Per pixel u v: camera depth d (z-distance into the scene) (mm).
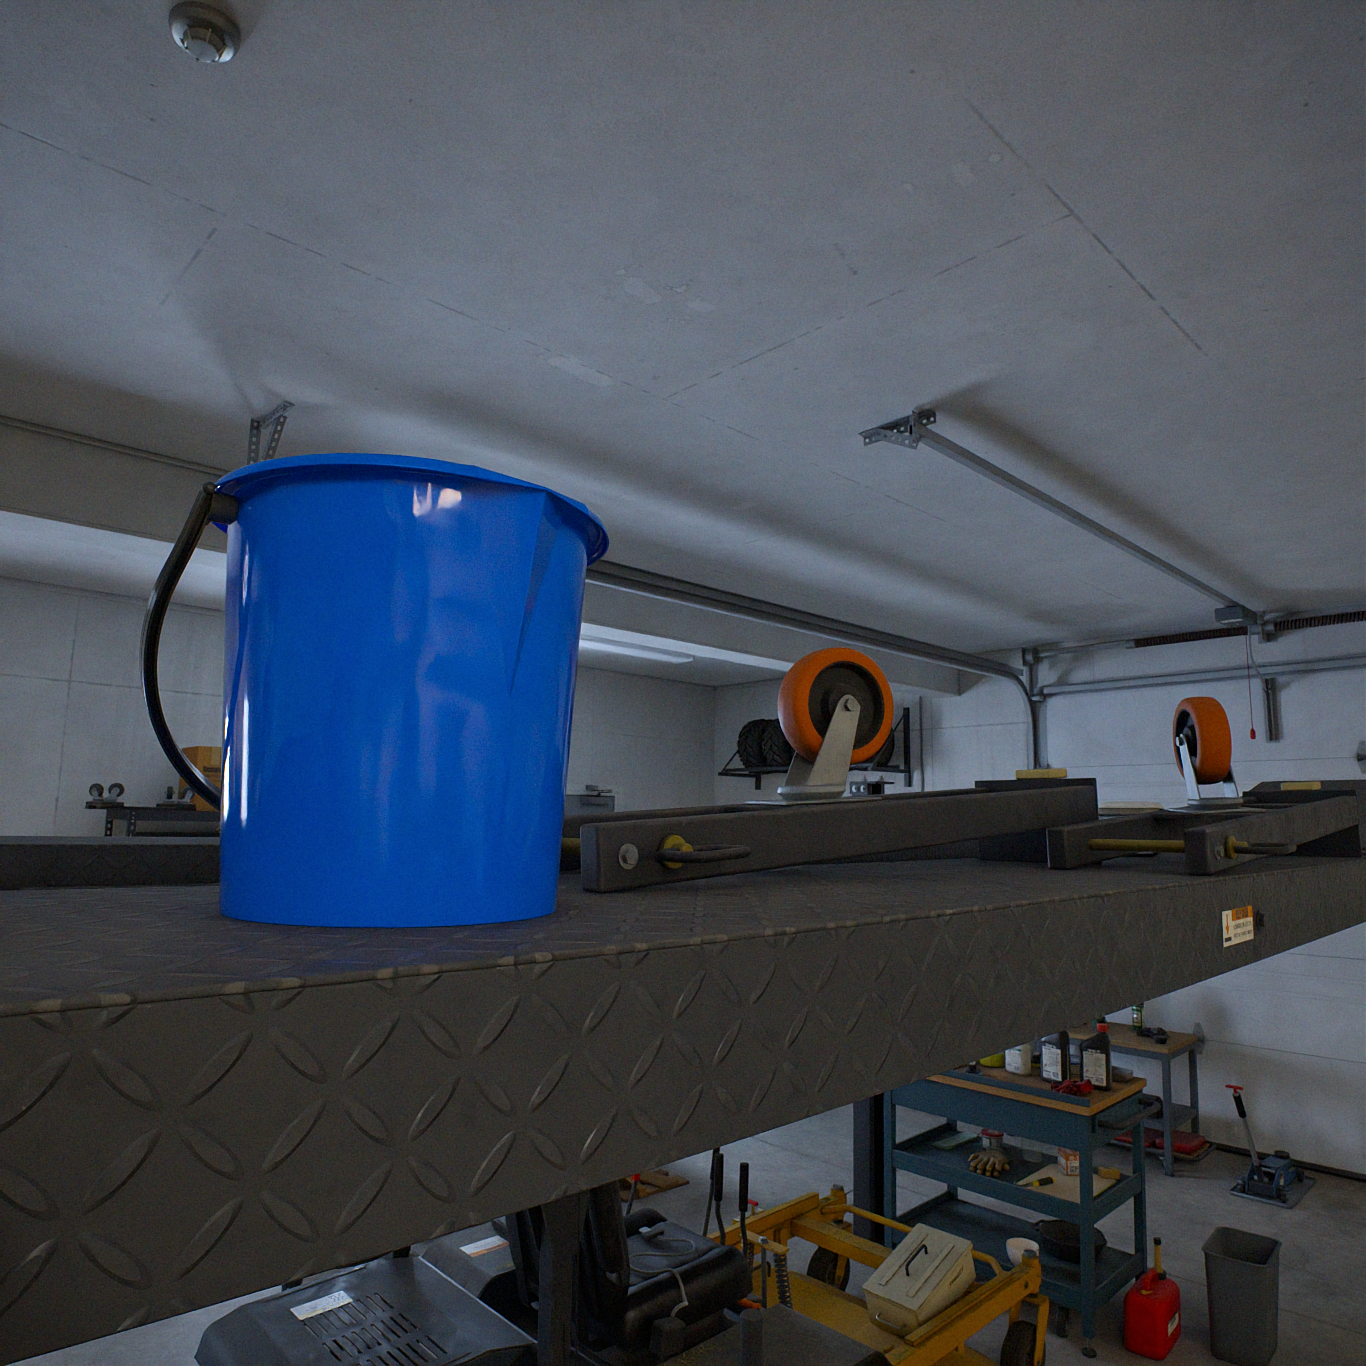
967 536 3945
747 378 2561
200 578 4846
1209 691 5453
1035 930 774
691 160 1701
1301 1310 3389
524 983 428
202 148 1670
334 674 527
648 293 2148
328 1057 362
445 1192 390
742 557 4325
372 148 1674
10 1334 282
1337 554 4079
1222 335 2267
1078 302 2143
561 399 2708
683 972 496
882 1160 4093
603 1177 448
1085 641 6076
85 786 5028
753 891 832
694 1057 496
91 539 3122
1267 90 1487
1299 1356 3082
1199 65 1443
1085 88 1502
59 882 1524
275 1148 345
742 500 3550
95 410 2796
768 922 582
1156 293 2095
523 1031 425
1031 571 4474
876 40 1420
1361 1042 4710
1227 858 1187
